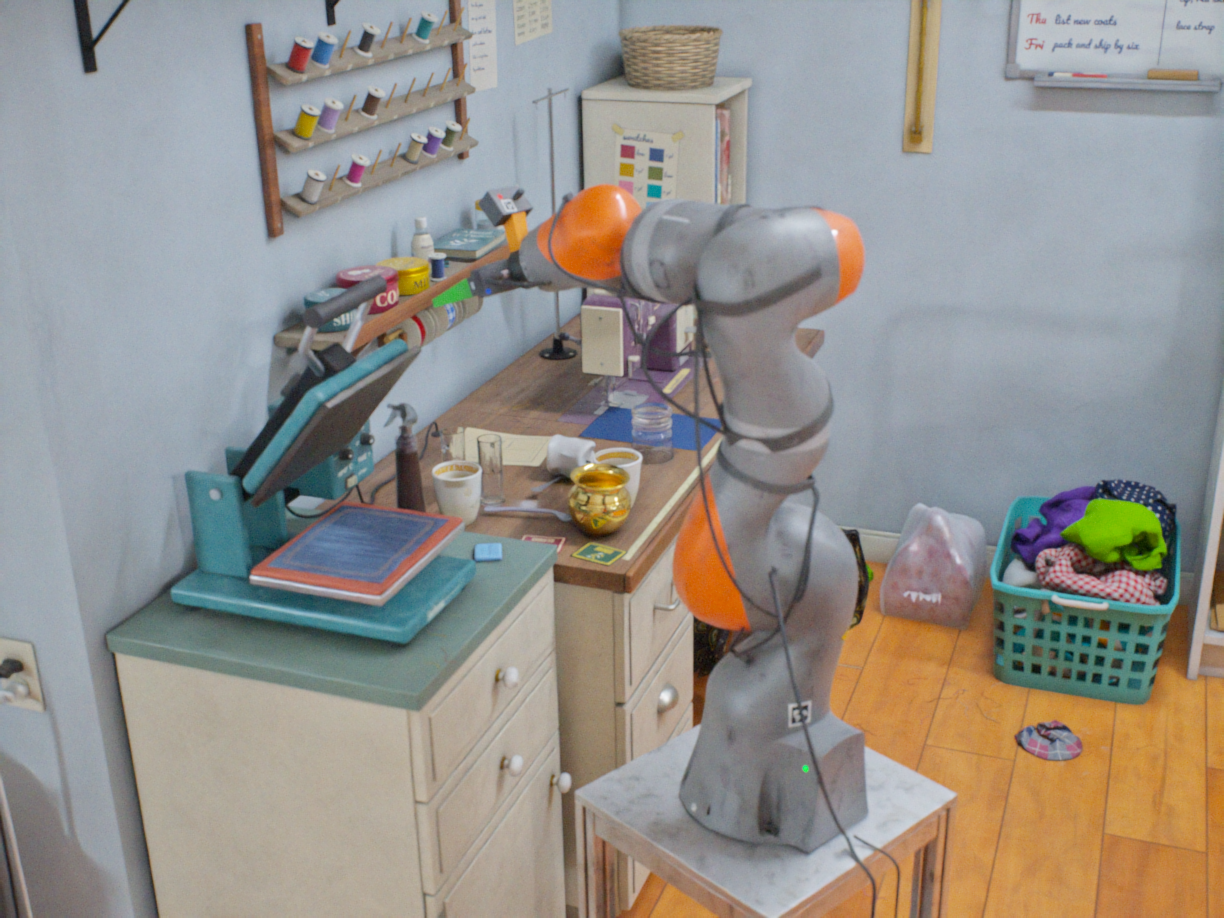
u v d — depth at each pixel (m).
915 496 3.934
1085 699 3.356
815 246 1.683
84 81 1.926
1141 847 2.852
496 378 3.203
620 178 3.550
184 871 2.209
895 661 3.531
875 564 4.020
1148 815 2.946
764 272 1.657
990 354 3.719
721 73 3.699
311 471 2.261
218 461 2.314
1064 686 3.369
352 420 2.077
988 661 3.523
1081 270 3.563
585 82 3.572
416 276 2.615
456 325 2.835
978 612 3.753
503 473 2.700
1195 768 3.095
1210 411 3.578
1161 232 3.466
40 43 1.844
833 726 1.955
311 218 2.485
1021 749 3.173
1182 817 2.938
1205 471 3.635
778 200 3.768
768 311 1.676
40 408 1.928
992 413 3.774
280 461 1.940
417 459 2.269
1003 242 3.605
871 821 2.008
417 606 2.048
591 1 3.546
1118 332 3.586
